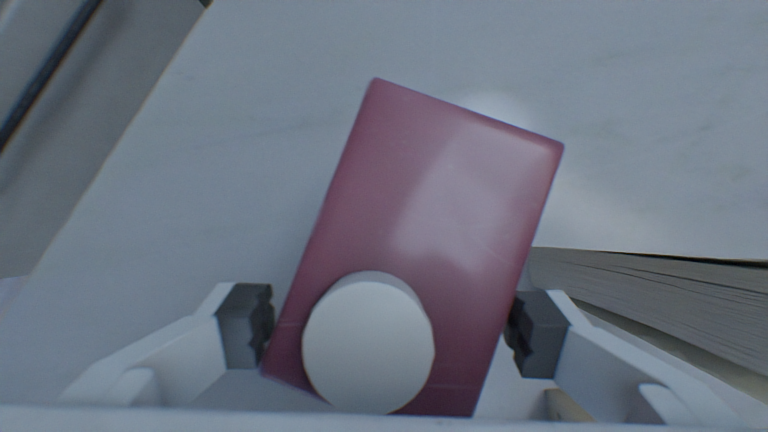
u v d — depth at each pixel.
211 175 0.287
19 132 0.650
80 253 0.285
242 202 0.285
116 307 0.281
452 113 0.094
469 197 0.092
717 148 0.279
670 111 0.282
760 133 0.279
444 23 0.293
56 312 0.282
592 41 0.289
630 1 0.291
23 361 0.279
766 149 0.278
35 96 0.592
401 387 0.073
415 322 0.074
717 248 0.273
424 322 0.075
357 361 0.074
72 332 0.280
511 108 0.286
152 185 0.288
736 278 0.116
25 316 0.282
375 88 0.095
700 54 0.286
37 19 0.582
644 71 0.286
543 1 0.293
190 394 0.080
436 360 0.089
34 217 0.771
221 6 0.299
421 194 0.093
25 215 0.749
